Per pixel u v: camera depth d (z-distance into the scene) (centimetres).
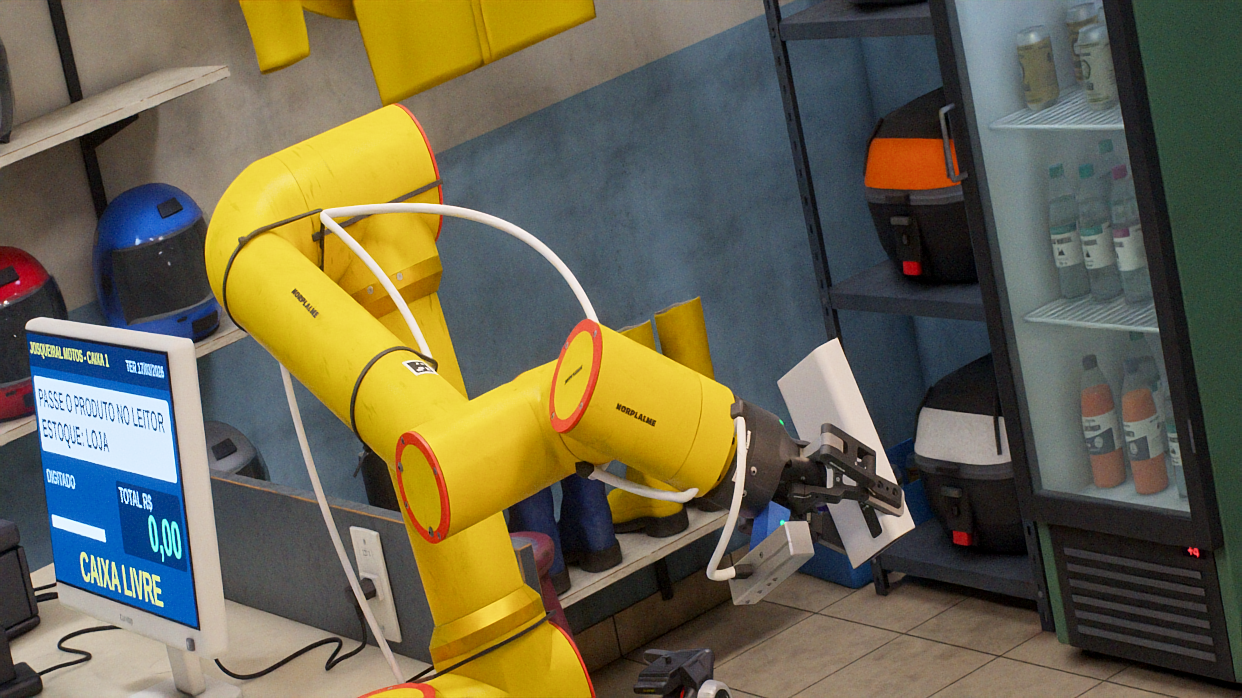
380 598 390.6
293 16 614.9
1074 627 617.8
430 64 637.4
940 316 645.7
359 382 270.0
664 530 672.7
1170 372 567.2
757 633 692.9
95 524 399.2
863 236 734.9
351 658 397.5
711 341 714.5
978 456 655.1
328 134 296.5
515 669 294.9
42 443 411.9
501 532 298.1
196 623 374.5
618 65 698.5
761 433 262.7
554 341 693.2
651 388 257.6
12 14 625.6
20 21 626.5
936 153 643.5
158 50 641.9
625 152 700.4
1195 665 588.1
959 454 660.2
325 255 291.9
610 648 703.6
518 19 647.0
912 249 653.6
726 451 260.7
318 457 664.8
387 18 630.7
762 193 719.8
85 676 425.3
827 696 645.2
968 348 727.2
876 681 644.7
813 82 725.7
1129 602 600.5
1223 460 570.2
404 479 264.4
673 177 707.2
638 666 696.4
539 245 281.3
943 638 655.8
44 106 629.9
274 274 282.2
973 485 658.2
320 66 660.9
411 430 261.8
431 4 636.6
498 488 262.1
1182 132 561.7
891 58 723.5
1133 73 555.4
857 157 733.0
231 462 621.6
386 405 267.2
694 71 708.8
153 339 375.6
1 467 628.7
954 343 731.4
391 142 296.2
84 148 633.4
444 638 296.5
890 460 732.5
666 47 704.7
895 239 660.5
